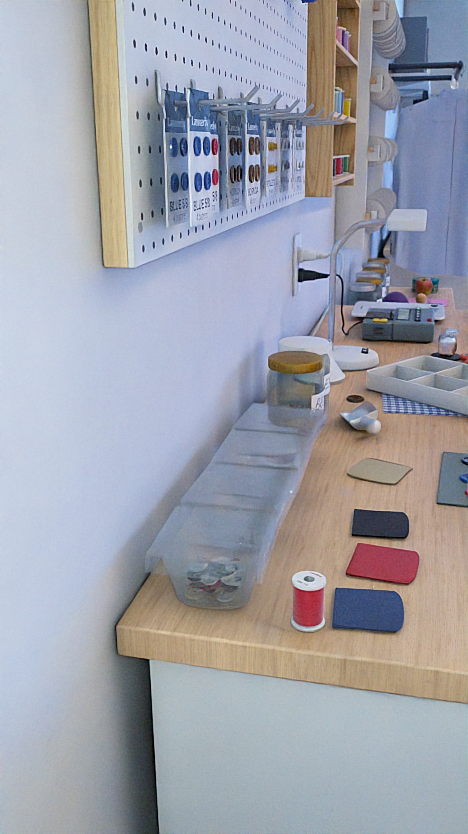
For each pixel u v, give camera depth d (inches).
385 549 32.18
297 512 35.92
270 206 44.58
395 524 34.24
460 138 126.63
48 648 22.85
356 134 81.45
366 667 25.66
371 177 110.92
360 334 69.49
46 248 21.10
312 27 57.01
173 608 28.54
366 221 56.66
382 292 99.92
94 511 25.54
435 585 29.81
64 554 23.51
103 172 23.84
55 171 21.29
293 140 46.61
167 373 31.98
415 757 26.88
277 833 29.43
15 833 21.51
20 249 19.75
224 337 40.77
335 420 47.86
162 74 25.75
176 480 34.18
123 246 24.43
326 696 26.95
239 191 34.37
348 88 74.54
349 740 27.30
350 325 73.00
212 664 27.08
